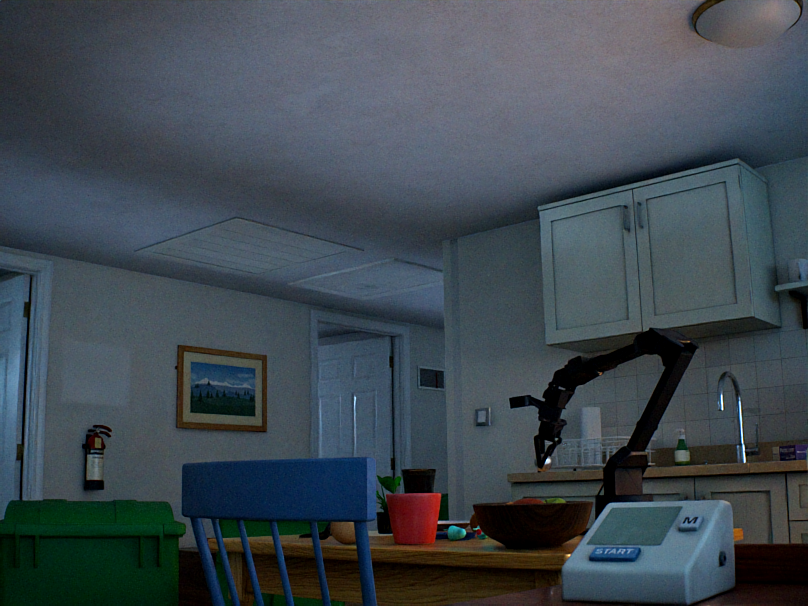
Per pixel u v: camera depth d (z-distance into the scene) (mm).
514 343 4437
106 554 2304
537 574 1453
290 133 3339
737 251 3393
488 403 4494
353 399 7301
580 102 3086
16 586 2220
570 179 3873
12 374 4902
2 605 2201
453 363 4673
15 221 4334
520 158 3623
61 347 4957
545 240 3994
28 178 3738
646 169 3748
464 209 4285
